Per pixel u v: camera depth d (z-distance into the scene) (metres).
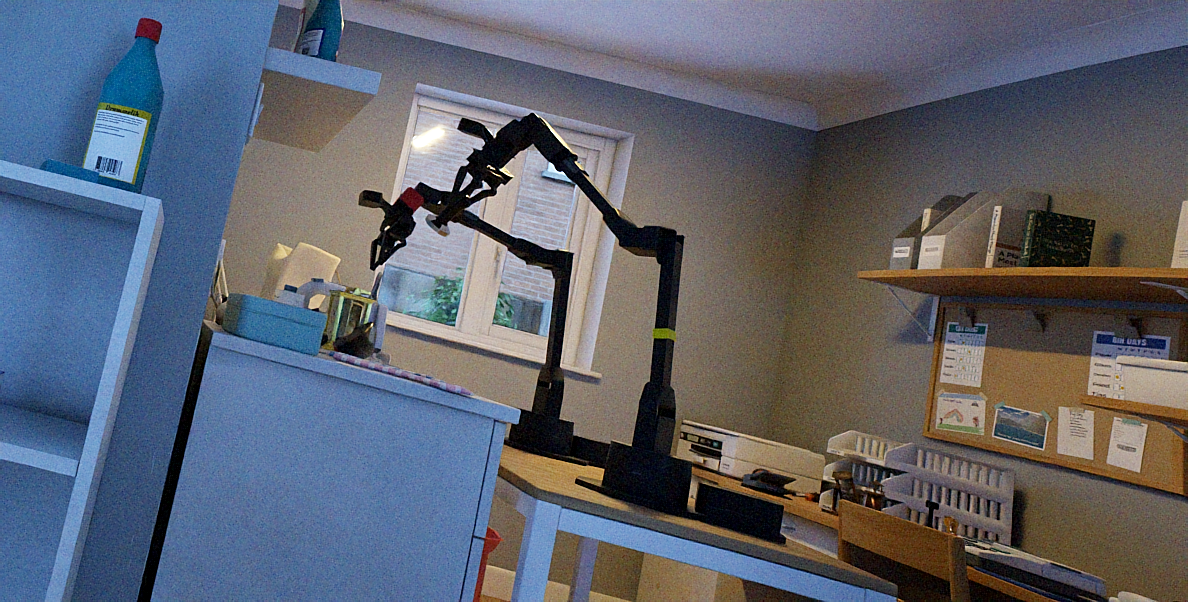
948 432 3.340
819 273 4.175
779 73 4.105
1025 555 2.506
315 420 1.450
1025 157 3.341
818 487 3.761
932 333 3.499
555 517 1.383
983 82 3.566
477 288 4.502
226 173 1.441
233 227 4.356
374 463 1.443
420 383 1.482
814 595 1.349
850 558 2.706
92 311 1.377
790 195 4.395
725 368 4.299
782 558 1.356
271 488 1.437
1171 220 2.937
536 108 4.434
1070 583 2.456
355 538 1.430
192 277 1.422
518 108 4.463
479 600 3.865
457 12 4.304
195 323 1.414
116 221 1.393
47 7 1.470
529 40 4.409
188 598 1.418
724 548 1.364
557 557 4.196
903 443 3.341
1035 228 3.016
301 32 1.809
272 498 1.436
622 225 1.683
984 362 3.274
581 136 4.592
